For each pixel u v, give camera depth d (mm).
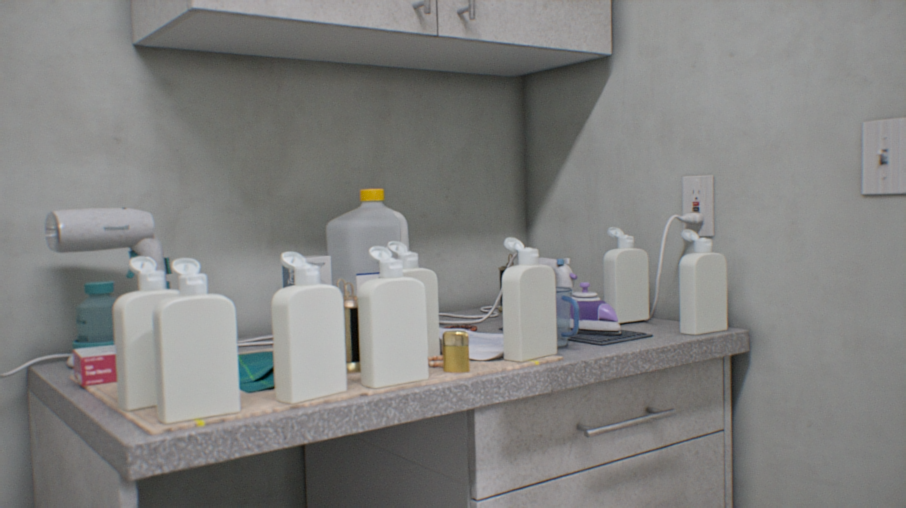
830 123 1362
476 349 1341
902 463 1304
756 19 1459
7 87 1348
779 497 1482
